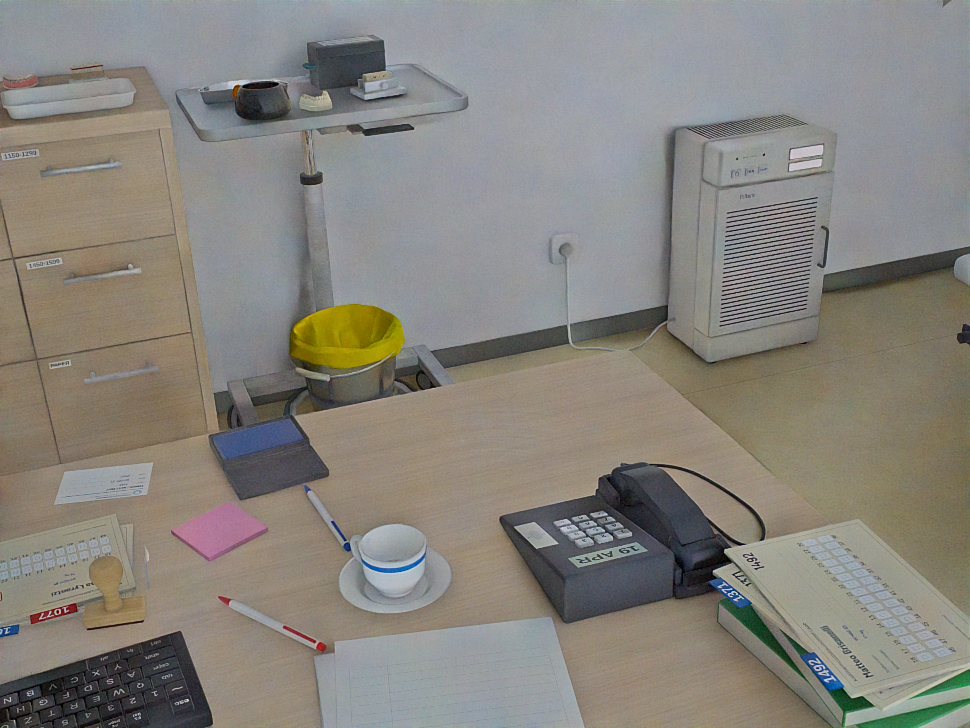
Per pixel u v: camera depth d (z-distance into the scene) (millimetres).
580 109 3097
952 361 3199
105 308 2421
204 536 1261
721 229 3041
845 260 3639
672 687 1034
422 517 1289
